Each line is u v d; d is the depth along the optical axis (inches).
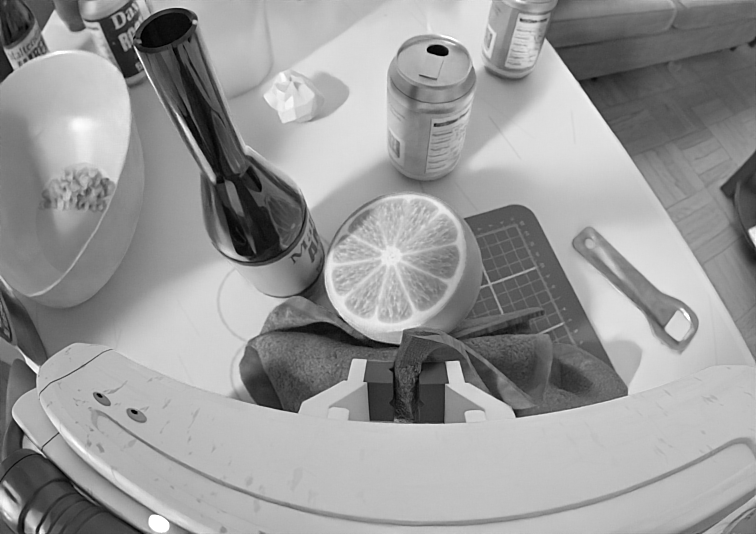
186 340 7.50
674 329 9.66
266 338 7.26
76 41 14.98
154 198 10.57
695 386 2.76
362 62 17.25
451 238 8.53
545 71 18.44
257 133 13.54
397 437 2.41
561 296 10.44
